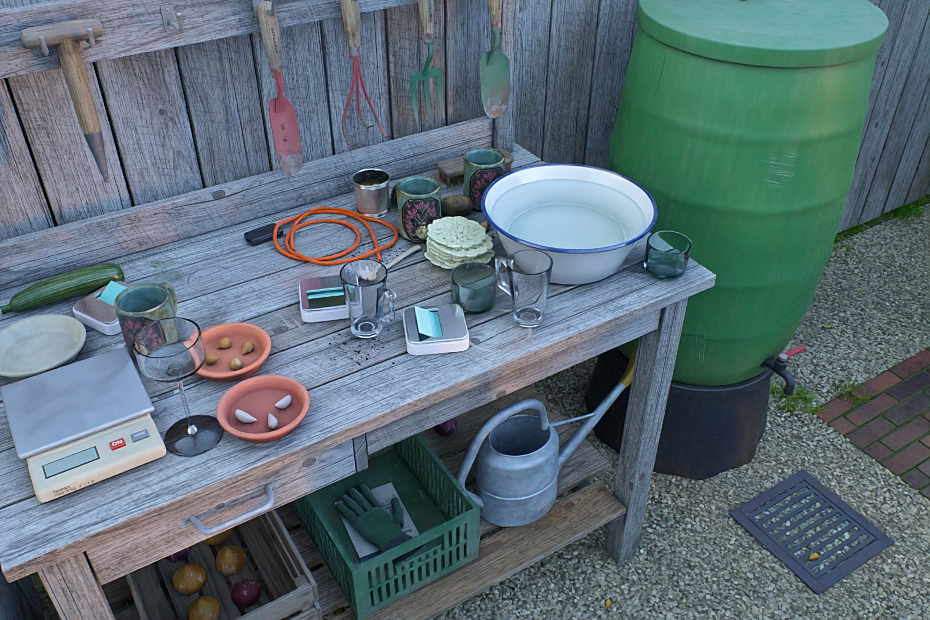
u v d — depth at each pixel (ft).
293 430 4.136
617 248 4.851
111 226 5.246
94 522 3.690
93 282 4.981
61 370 4.282
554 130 7.231
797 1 5.828
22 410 4.046
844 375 8.863
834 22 5.545
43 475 3.780
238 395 4.274
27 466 3.950
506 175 5.535
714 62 5.516
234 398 4.254
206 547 6.147
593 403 8.255
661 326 5.419
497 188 5.454
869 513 7.383
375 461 6.862
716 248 6.134
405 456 6.787
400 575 5.686
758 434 7.876
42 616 6.465
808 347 9.259
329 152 6.130
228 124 5.605
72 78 4.361
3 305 4.968
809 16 5.610
